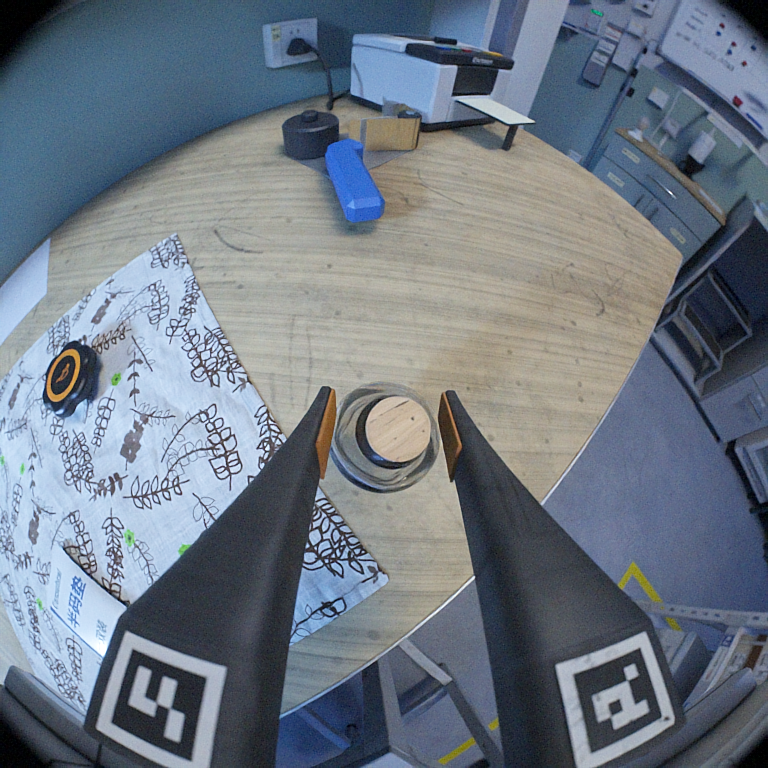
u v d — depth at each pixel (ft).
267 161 1.051
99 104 0.627
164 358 0.688
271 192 0.961
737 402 3.059
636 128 2.716
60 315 0.707
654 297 0.971
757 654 0.683
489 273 0.883
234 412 0.658
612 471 3.400
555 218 1.058
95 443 0.581
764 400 2.561
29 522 0.450
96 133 0.736
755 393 2.689
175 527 0.546
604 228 1.099
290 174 1.013
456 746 1.978
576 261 0.966
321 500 0.609
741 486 3.445
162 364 0.681
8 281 0.747
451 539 0.604
